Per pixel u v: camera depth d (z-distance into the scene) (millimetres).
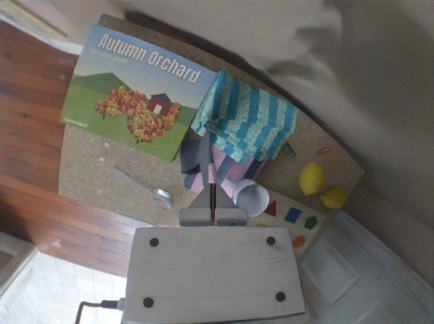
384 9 60
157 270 100
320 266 1205
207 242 115
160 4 137
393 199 693
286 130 413
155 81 246
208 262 108
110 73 203
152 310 89
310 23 122
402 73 118
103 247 1182
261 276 110
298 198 564
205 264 107
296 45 179
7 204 664
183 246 110
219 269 108
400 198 598
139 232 108
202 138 363
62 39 273
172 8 148
